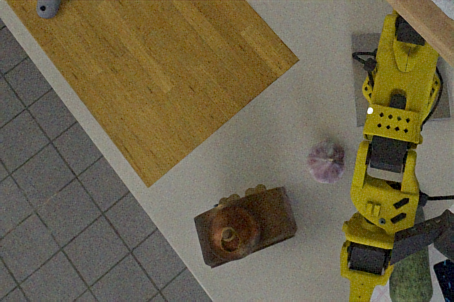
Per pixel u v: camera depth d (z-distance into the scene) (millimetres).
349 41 732
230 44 731
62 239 1470
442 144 690
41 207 1495
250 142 692
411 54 529
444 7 260
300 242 655
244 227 530
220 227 528
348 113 703
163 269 1446
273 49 728
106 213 1490
